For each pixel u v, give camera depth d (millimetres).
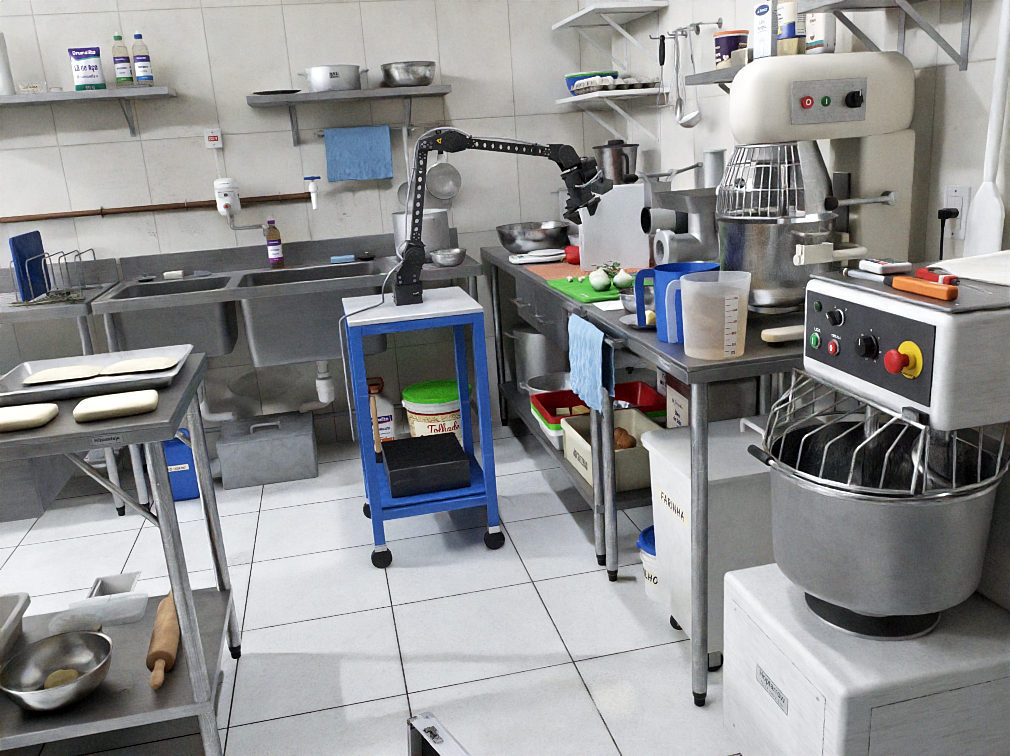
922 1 1930
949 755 1448
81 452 1947
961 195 1886
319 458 3908
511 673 2243
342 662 2341
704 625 1995
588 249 3062
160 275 3724
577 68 3908
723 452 2087
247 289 3258
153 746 2051
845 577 1423
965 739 1446
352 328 2613
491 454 2826
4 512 1636
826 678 1409
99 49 3368
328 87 3470
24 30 3390
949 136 1909
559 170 4012
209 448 3986
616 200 3010
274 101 3421
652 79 3395
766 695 1627
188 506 3466
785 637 1531
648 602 2536
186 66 3553
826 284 1552
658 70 3438
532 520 3131
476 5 3742
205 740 1879
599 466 2667
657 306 1984
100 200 3612
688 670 2205
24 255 3262
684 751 1919
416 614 2556
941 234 1920
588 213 3027
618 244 3053
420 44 3733
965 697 1420
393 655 2358
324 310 3393
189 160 3649
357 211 3857
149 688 1913
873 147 1893
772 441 1621
